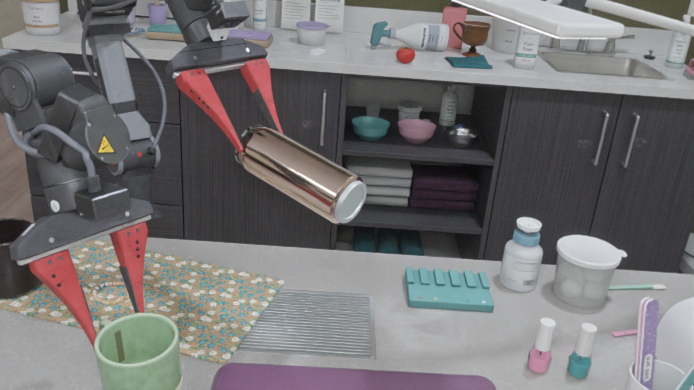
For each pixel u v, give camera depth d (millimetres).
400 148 2173
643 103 2049
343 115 2073
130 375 718
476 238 2315
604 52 2394
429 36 2191
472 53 2199
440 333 1025
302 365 932
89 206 692
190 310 1026
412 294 1090
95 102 704
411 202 2338
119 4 1065
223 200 2195
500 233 2235
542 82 2005
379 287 1132
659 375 849
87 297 1037
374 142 2208
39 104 712
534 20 729
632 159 2124
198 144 2116
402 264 1208
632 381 811
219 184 2171
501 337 1027
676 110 2057
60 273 733
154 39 2096
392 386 822
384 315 1058
